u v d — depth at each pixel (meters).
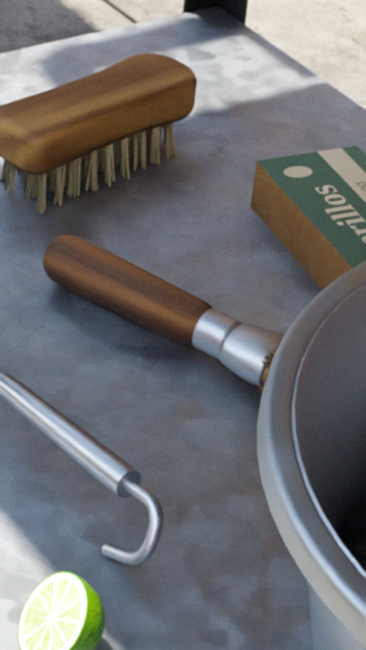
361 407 0.770
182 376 0.885
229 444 0.845
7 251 0.960
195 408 0.865
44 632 0.711
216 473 0.827
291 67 1.168
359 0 1.787
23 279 0.940
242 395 0.877
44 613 0.716
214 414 0.863
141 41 1.177
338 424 0.753
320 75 1.643
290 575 0.776
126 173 1.038
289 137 1.091
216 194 1.028
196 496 0.813
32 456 0.825
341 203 0.975
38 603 0.721
